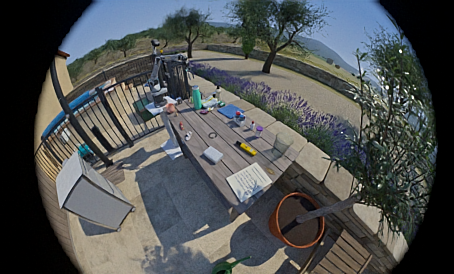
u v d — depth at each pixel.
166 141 1.841
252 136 0.847
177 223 1.074
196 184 1.415
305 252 0.913
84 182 0.467
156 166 1.518
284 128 1.346
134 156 1.578
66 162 0.433
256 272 0.799
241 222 1.157
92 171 0.710
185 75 1.679
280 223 0.839
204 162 0.664
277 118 2.024
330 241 0.957
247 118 0.999
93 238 0.599
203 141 0.775
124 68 2.884
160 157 1.629
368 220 0.590
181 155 1.695
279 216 0.879
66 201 0.267
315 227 0.799
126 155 1.567
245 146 0.739
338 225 0.864
